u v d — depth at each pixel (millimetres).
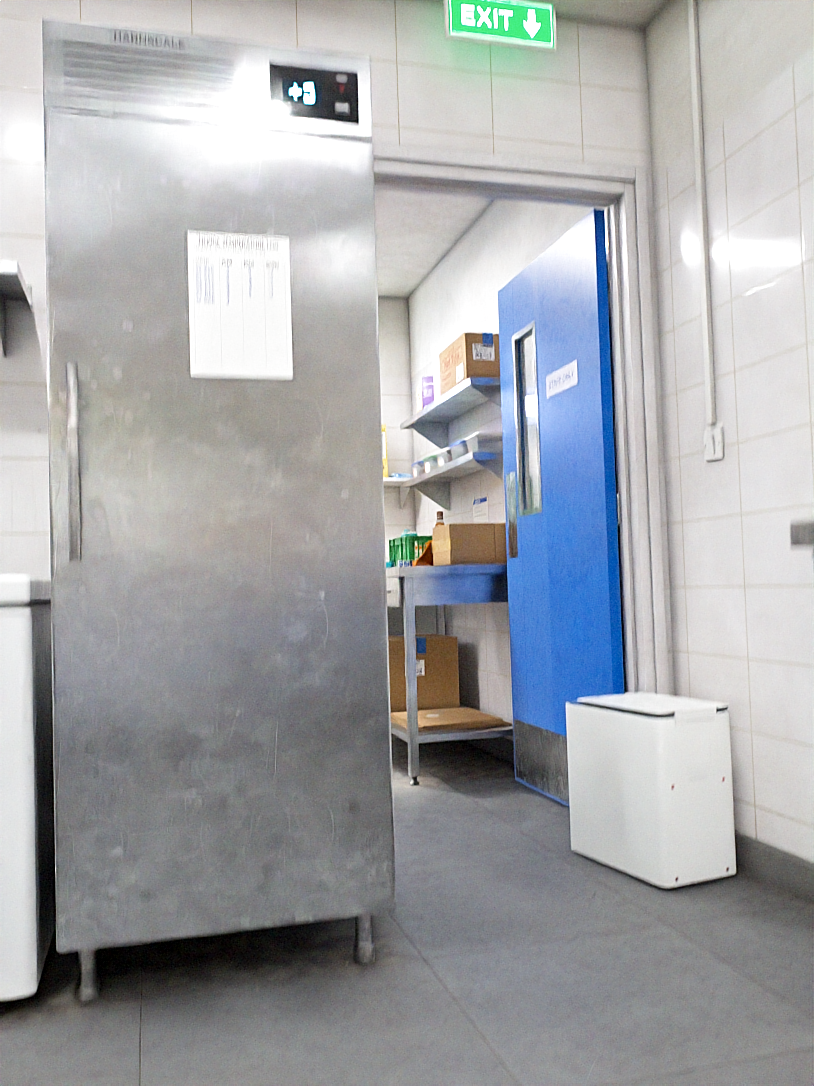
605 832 2699
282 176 2011
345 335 2030
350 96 2060
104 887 1848
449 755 4536
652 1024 1742
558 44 2979
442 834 3109
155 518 1908
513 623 3879
